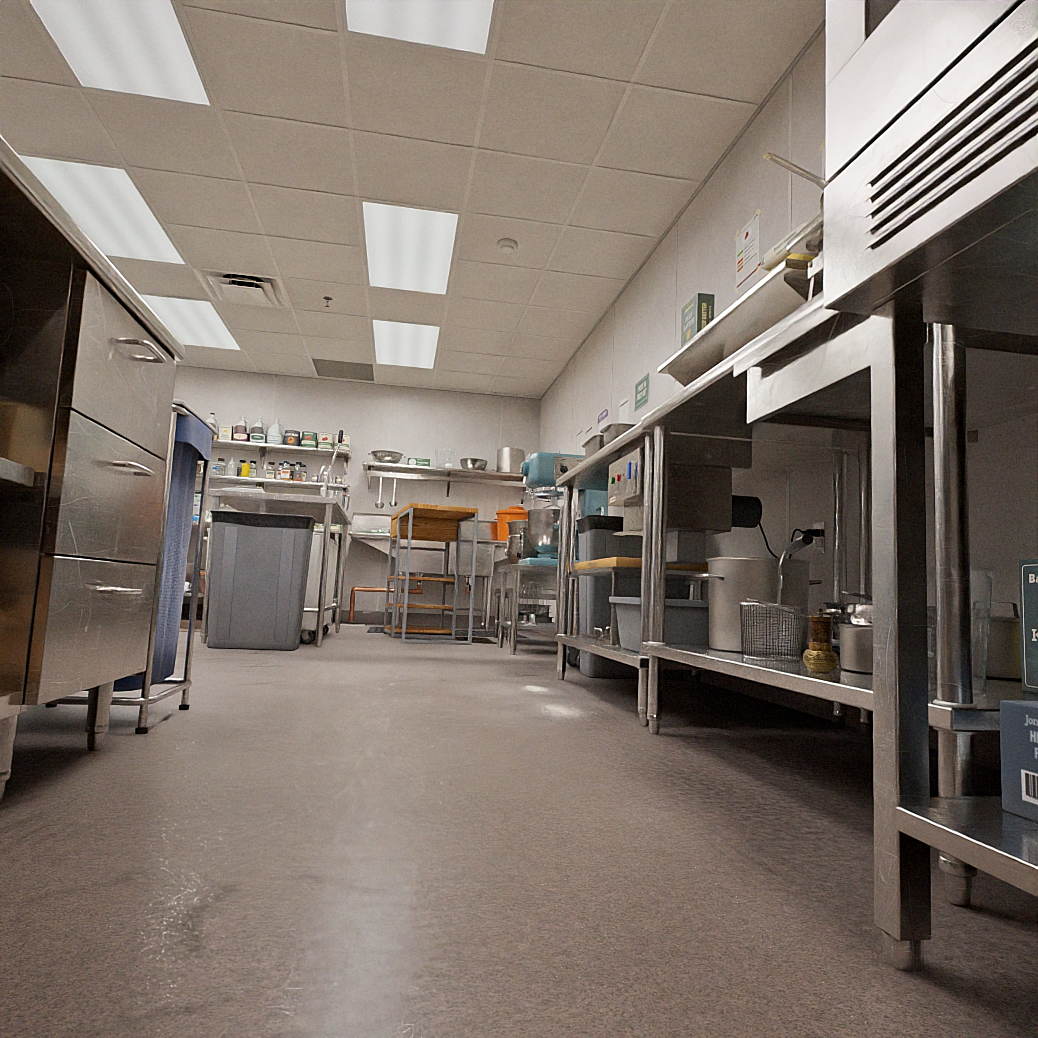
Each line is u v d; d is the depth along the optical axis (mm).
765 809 1299
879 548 801
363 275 5071
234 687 2503
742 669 1452
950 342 976
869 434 2060
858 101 801
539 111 3277
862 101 794
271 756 1525
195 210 4295
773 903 888
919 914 741
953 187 650
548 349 6422
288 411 7572
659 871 976
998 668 1361
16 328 1151
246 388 7520
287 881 886
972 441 1575
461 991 660
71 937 725
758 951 763
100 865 909
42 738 1593
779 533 2816
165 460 1632
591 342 5959
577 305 5428
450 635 5670
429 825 1123
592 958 731
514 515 7335
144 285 5431
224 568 3960
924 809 741
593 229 4294
